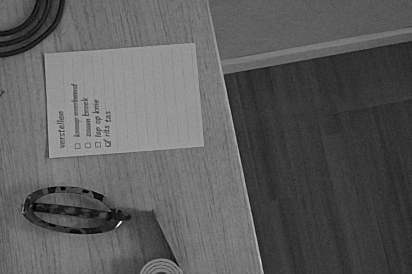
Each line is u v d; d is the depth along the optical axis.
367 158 1.674
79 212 0.870
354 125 1.688
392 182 1.665
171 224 0.877
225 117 0.902
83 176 0.887
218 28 1.499
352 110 1.695
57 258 0.869
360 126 1.688
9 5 0.927
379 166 1.671
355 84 1.707
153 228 0.876
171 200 0.883
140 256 0.870
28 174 0.887
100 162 0.891
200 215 0.880
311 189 1.660
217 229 0.877
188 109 0.904
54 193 0.883
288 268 1.627
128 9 0.927
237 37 1.559
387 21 1.626
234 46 1.601
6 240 0.872
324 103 1.697
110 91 0.907
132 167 0.890
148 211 0.880
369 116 1.693
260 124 1.687
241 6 1.424
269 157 1.673
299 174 1.666
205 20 0.925
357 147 1.679
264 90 1.702
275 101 1.697
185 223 0.878
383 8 1.556
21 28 0.916
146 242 0.873
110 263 0.868
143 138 0.896
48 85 0.907
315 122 1.689
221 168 0.891
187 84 0.909
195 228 0.877
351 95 1.702
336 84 1.706
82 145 0.893
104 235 0.874
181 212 0.880
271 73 1.710
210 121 0.901
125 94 0.906
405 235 1.643
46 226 0.860
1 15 0.924
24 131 0.897
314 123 1.688
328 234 1.641
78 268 0.867
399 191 1.661
